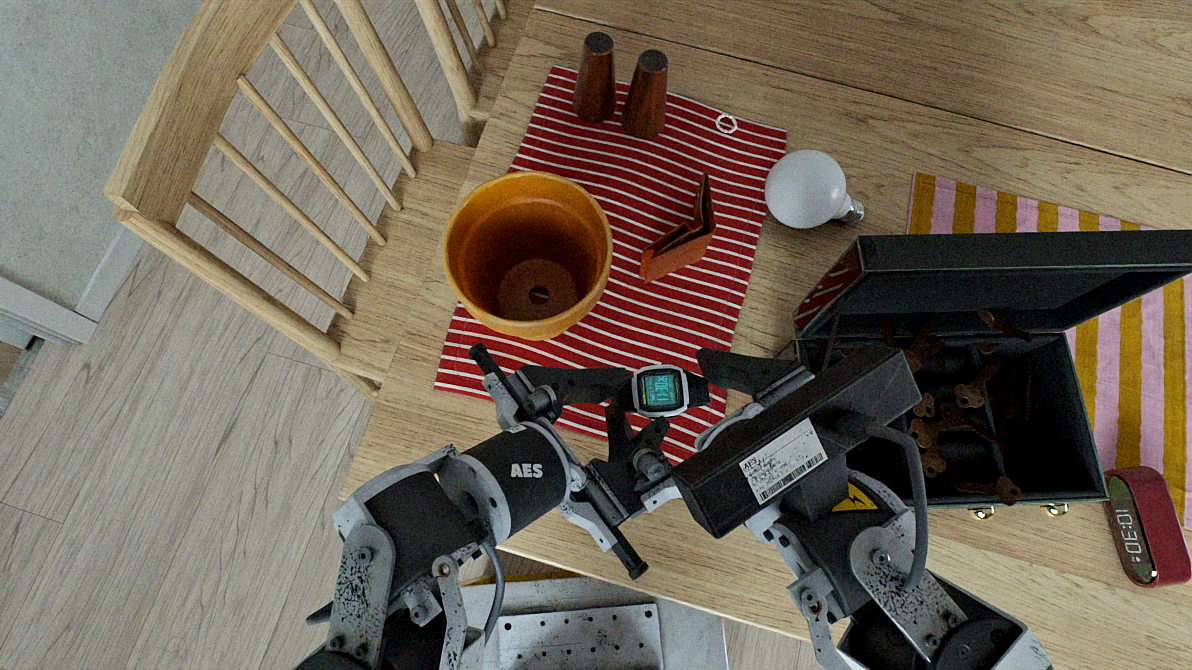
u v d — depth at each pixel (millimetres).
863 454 599
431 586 346
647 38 781
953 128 750
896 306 562
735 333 665
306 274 1482
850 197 684
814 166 637
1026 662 299
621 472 421
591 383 456
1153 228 712
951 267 443
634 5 797
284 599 1265
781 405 319
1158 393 652
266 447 1357
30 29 1121
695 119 742
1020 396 637
